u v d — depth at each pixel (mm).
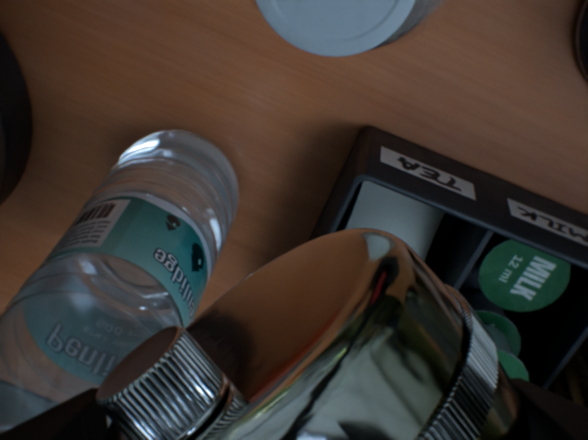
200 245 320
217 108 374
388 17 140
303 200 392
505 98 354
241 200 396
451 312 79
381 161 335
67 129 389
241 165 387
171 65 366
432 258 394
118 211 304
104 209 308
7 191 386
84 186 404
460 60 348
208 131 380
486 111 358
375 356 69
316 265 87
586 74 339
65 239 295
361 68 355
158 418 69
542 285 362
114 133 387
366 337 69
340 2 140
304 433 66
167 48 362
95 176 400
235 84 367
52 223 417
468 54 346
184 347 71
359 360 68
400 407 69
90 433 91
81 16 360
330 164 380
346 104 365
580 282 370
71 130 389
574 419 81
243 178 390
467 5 336
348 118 368
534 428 87
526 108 355
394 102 361
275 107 370
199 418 70
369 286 74
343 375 67
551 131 359
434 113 361
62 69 374
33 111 386
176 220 313
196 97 372
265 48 356
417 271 78
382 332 70
